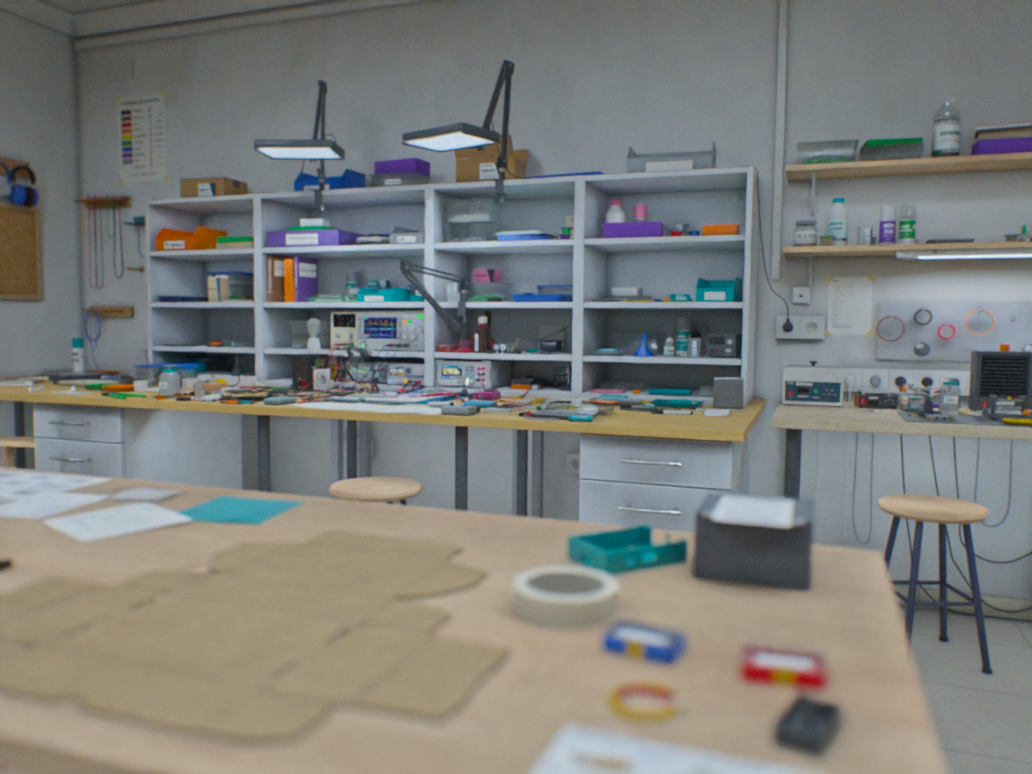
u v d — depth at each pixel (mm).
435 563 913
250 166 3858
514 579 868
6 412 3889
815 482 3076
